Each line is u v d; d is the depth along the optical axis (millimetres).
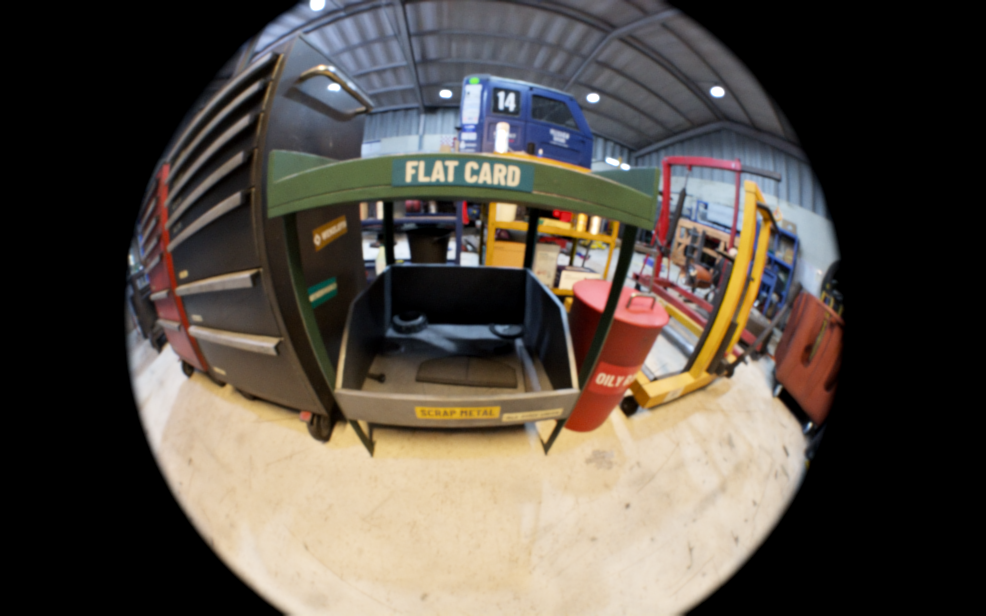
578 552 265
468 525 352
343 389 351
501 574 233
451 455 528
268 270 240
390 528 311
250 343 272
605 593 127
